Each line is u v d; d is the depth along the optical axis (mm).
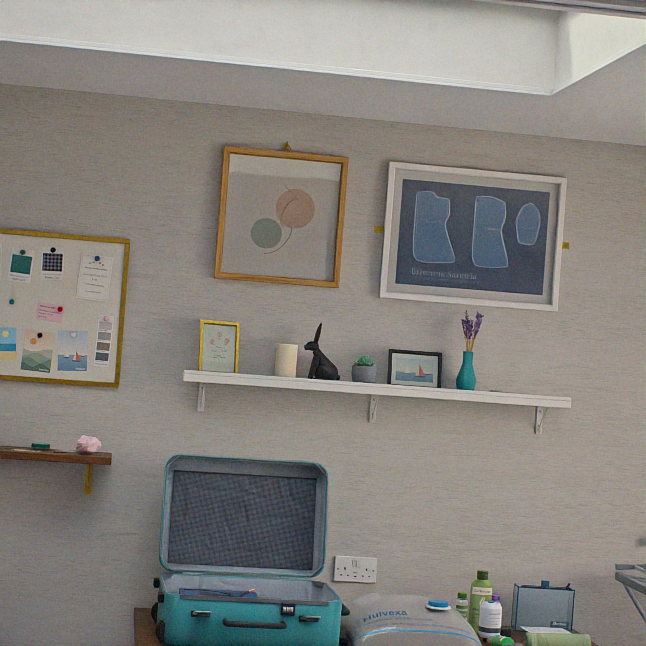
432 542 4953
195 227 4851
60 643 4781
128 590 4812
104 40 3972
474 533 4974
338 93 4481
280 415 4885
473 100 4426
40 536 4774
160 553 4619
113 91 4761
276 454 4882
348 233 4921
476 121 4816
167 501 4706
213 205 4859
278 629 4289
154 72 4357
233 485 4748
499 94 4293
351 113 4845
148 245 4829
